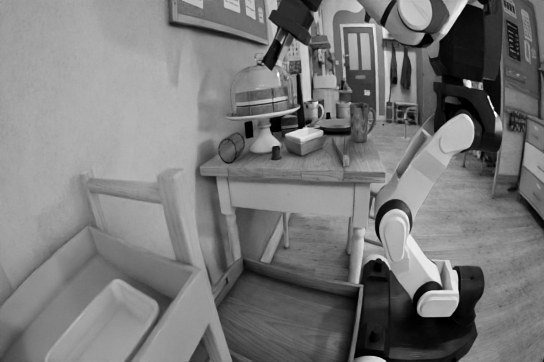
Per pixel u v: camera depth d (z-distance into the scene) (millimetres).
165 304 249
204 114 764
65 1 219
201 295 225
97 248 329
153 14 484
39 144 220
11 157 152
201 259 251
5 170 137
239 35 947
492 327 527
